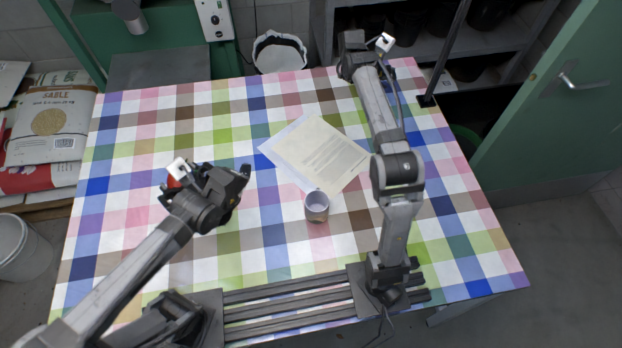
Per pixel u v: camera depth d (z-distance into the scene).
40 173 1.600
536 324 1.609
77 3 1.423
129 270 0.514
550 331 1.593
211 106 1.261
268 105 1.268
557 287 1.703
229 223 1.011
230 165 1.122
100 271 0.929
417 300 0.872
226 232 0.996
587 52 0.968
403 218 0.617
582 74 1.048
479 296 0.910
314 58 2.253
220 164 1.123
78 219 1.011
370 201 1.058
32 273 1.653
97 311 0.473
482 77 2.316
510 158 1.433
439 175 1.113
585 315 1.634
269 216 1.025
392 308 0.855
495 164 1.454
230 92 1.301
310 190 1.075
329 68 1.382
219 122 1.220
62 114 1.671
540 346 1.559
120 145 1.159
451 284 0.925
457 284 0.925
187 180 0.713
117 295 0.473
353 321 0.871
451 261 0.959
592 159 1.606
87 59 1.483
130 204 1.040
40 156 1.563
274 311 0.853
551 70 1.004
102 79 1.584
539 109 1.165
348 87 1.325
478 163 1.416
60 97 1.733
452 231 1.008
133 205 1.038
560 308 1.649
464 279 0.933
